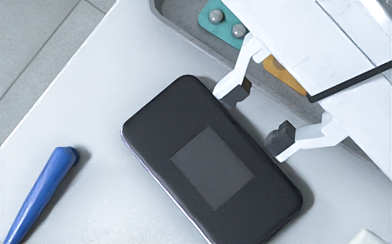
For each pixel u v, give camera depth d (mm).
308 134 499
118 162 604
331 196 581
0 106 1593
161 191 595
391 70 461
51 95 623
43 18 1629
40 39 1618
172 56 620
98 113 615
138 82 618
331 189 582
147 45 625
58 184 593
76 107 619
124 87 618
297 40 459
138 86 617
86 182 603
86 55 628
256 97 605
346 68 462
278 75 602
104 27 632
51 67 1601
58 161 588
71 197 602
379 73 449
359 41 456
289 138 496
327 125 487
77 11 1625
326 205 580
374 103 468
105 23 633
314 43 458
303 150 591
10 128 1579
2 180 611
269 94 582
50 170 588
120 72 622
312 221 578
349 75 463
